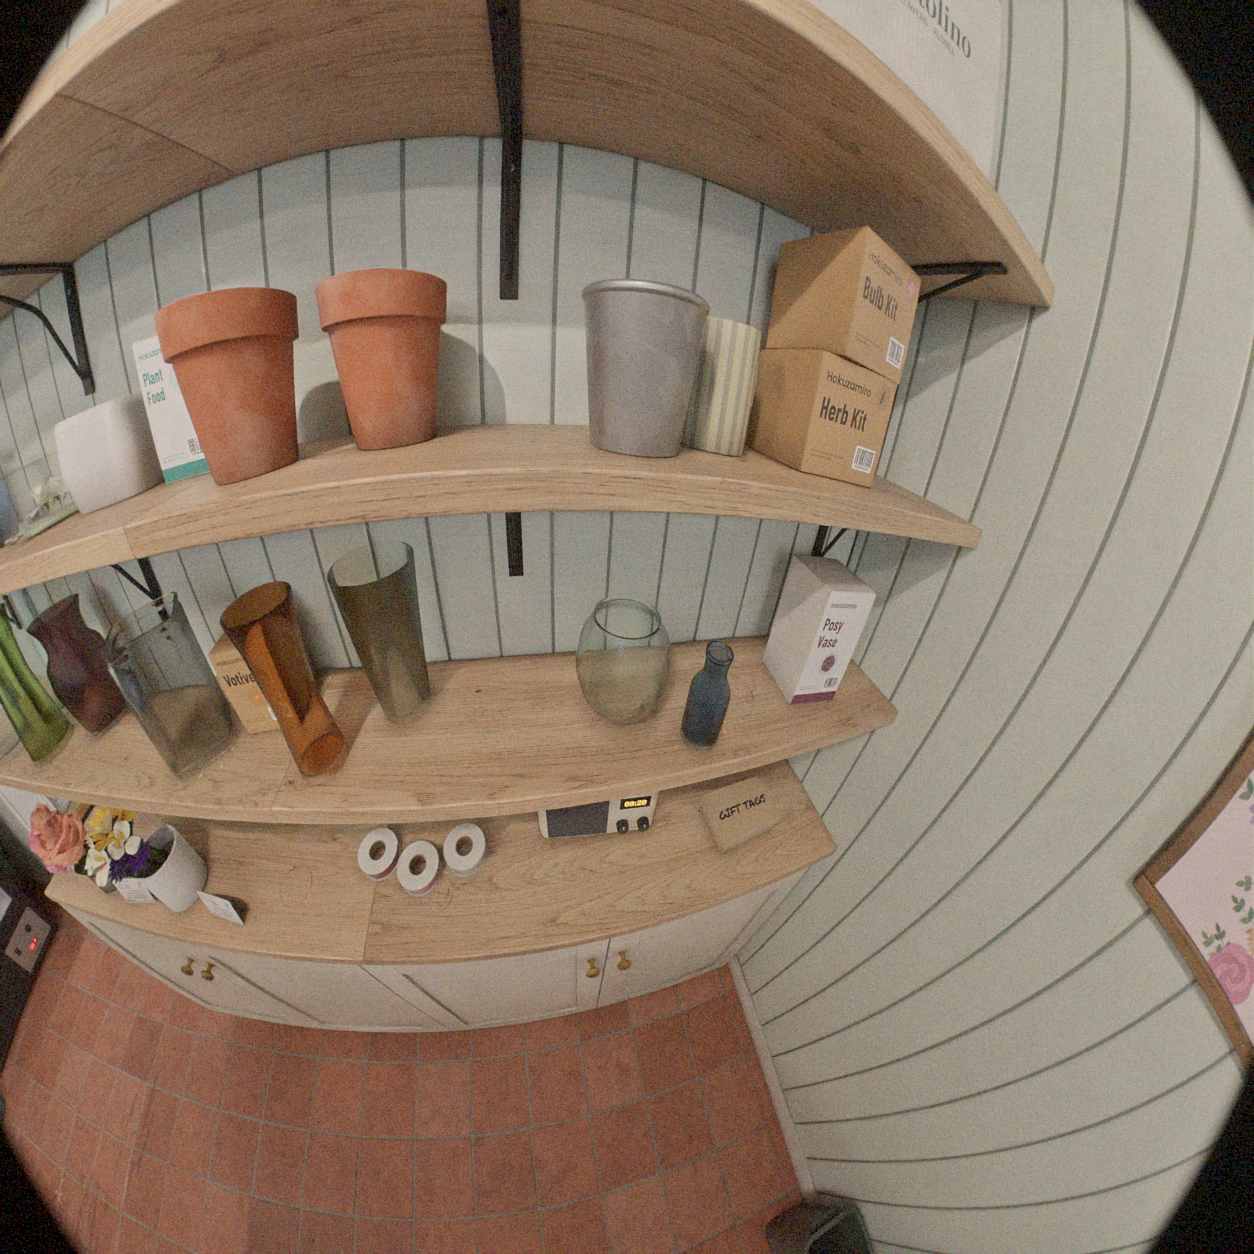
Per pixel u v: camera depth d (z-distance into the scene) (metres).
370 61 0.135
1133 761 0.187
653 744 0.486
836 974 0.677
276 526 0.200
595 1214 0.610
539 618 0.583
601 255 0.357
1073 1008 0.197
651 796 0.664
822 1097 0.644
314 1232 0.390
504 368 0.397
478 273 0.337
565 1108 0.827
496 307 0.360
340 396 0.354
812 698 0.568
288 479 0.213
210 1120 0.458
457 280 0.334
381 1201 0.523
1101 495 0.221
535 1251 0.520
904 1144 0.388
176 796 0.288
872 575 0.628
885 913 0.566
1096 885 0.210
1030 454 0.308
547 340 0.393
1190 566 0.124
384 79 0.157
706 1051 0.972
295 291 0.279
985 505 0.387
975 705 0.419
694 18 0.126
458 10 0.116
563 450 0.295
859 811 0.662
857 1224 0.401
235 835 0.548
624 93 0.206
